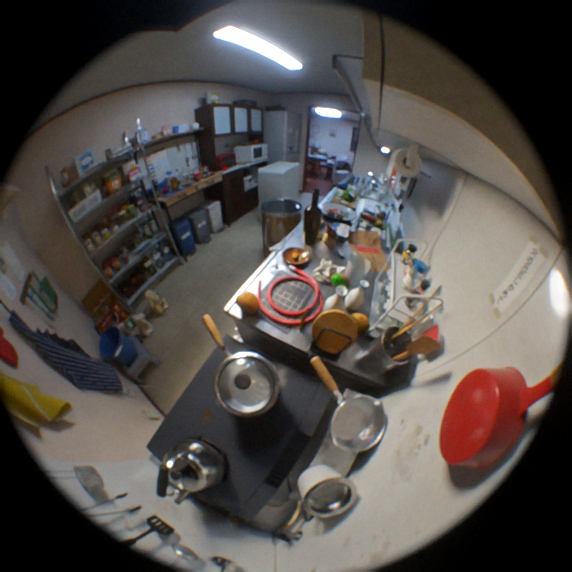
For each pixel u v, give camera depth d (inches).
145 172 49.66
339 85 45.44
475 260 8.33
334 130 186.78
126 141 32.18
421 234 22.97
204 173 71.90
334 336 19.26
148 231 59.91
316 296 24.72
